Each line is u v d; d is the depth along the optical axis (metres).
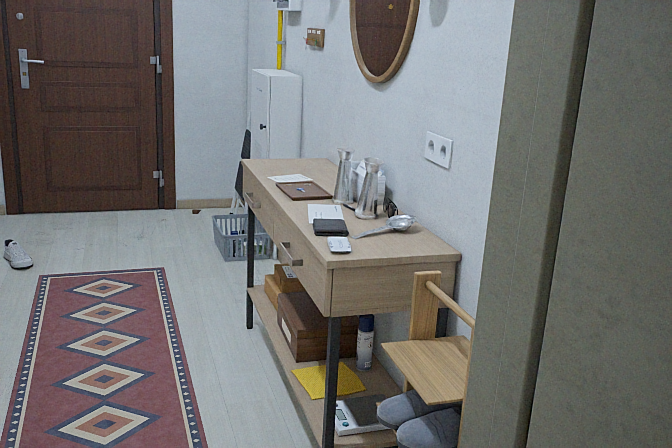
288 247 2.132
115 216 4.720
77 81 4.516
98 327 3.044
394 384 2.292
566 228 0.405
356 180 2.295
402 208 2.226
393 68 2.198
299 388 2.238
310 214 2.127
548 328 0.426
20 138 4.517
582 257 0.392
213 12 4.651
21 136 4.515
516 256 0.524
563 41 0.459
